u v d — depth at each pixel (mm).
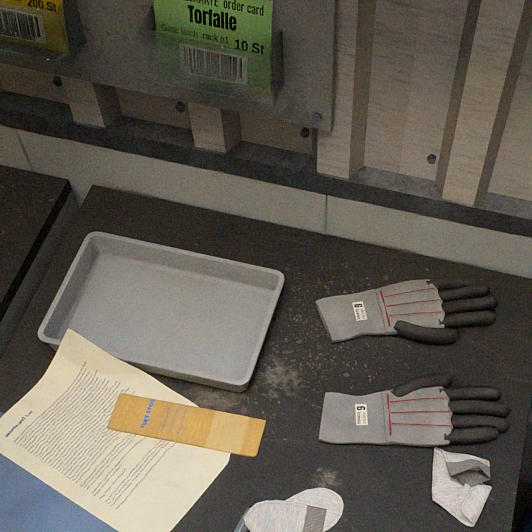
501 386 1121
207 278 1173
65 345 1065
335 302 1154
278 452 1056
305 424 1077
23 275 1182
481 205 1126
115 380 1083
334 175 1136
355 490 1037
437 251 1220
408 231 1196
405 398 1082
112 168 1221
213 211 1237
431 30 942
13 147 1230
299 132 1121
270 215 1234
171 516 1003
